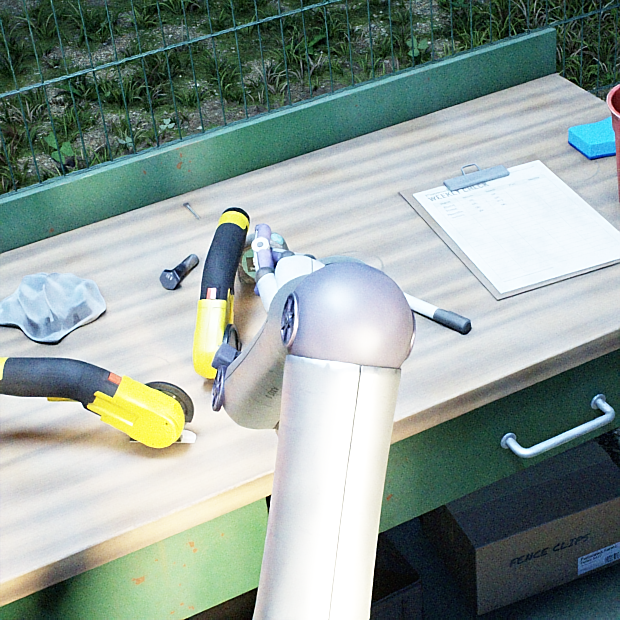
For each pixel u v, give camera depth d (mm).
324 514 892
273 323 989
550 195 1834
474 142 1996
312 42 4491
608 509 2062
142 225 1884
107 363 1609
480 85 2111
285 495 905
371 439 900
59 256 1835
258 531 1472
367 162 1976
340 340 887
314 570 891
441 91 2080
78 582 1382
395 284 921
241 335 1631
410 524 2273
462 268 1709
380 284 904
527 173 1892
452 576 2162
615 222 1767
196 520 1398
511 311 1618
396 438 1481
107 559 1366
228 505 1410
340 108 2006
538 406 1593
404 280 1699
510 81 2136
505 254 1719
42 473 1448
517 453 1574
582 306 1612
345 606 896
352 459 894
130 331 1663
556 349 1545
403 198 1876
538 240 1739
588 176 1877
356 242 1788
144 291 1737
